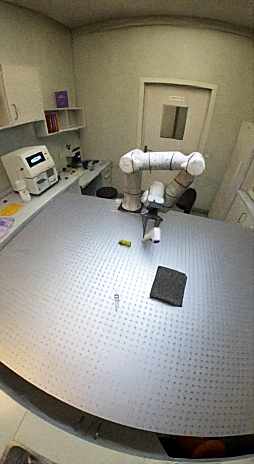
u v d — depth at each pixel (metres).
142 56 1.375
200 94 1.561
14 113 0.983
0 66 0.660
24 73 0.871
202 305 0.636
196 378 0.414
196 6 0.617
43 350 0.486
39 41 0.962
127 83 1.684
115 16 0.985
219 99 1.471
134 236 0.978
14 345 0.478
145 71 1.512
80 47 1.402
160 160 0.770
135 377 0.433
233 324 0.553
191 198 1.942
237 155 1.661
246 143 1.416
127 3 0.726
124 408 0.352
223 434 0.238
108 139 2.360
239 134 1.602
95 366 0.459
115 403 0.364
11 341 0.488
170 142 2.167
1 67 0.667
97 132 2.323
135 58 1.413
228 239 0.965
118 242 0.903
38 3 0.528
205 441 0.421
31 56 1.007
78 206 1.233
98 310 0.632
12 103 0.922
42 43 1.010
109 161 2.598
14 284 0.691
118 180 2.853
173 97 1.706
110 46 1.347
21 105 1.010
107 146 2.451
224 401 0.332
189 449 0.423
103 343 0.525
